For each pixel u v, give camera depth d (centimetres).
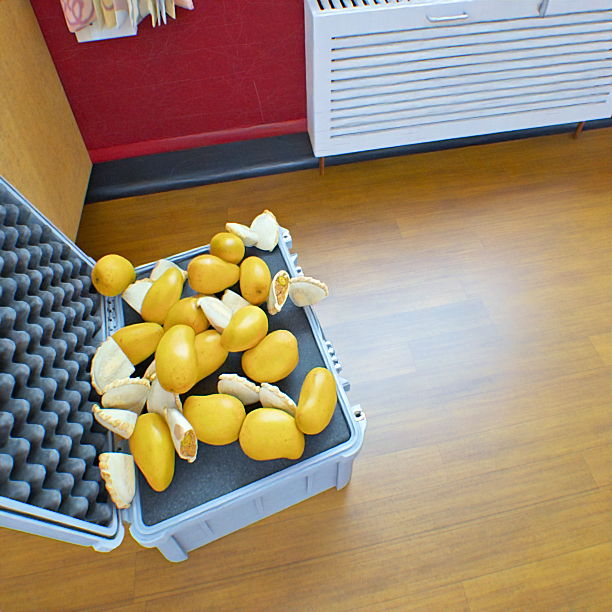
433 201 133.7
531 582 76.1
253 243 97.9
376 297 113.2
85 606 75.8
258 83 126.1
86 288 87.6
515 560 78.2
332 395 74.3
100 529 62.2
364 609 74.7
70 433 65.6
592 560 77.7
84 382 72.8
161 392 75.0
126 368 74.5
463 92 123.8
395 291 114.1
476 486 85.8
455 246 122.7
